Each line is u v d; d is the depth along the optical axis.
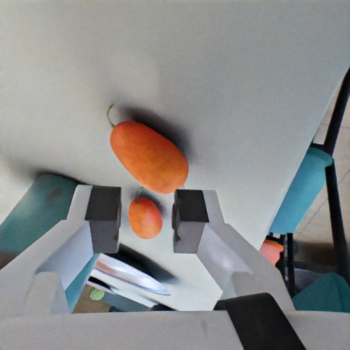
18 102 0.147
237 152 0.115
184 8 0.073
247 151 0.112
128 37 0.087
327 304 0.427
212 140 0.114
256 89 0.086
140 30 0.084
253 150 0.110
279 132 0.097
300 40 0.070
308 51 0.071
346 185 1.239
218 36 0.076
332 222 0.464
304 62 0.074
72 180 0.215
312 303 0.495
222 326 0.054
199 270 0.322
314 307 0.483
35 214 0.199
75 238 0.077
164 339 0.051
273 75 0.080
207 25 0.075
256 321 0.055
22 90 0.135
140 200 0.182
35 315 0.059
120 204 0.094
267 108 0.090
